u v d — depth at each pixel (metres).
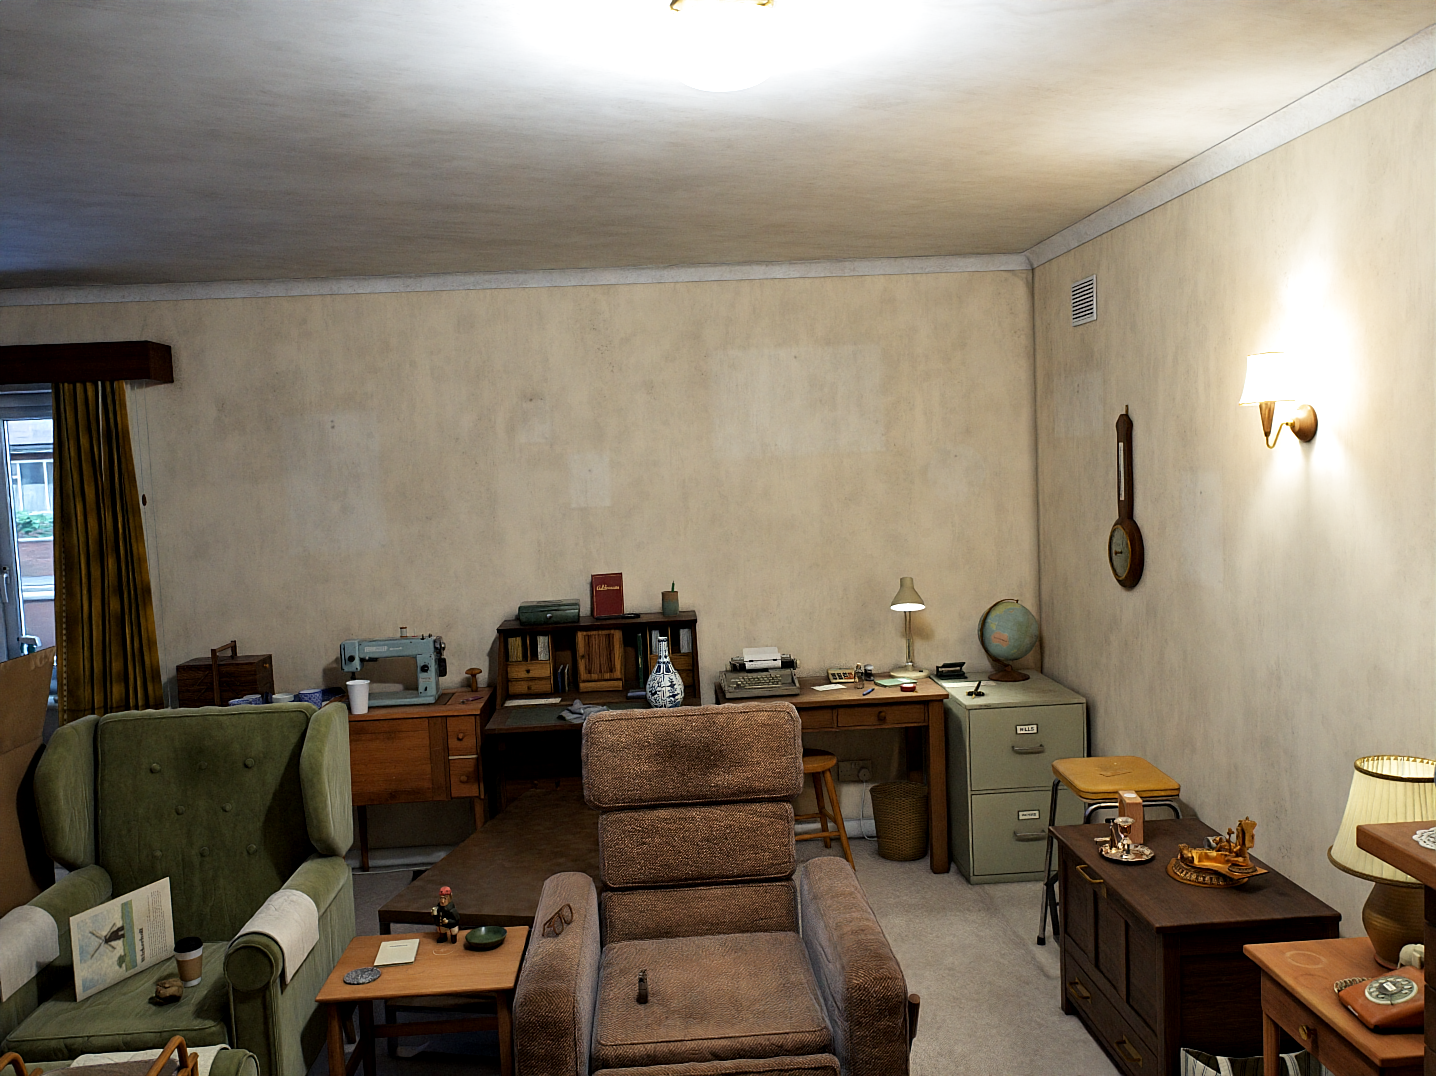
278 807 3.300
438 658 4.801
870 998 2.456
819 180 3.453
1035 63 2.469
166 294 4.794
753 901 3.105
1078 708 4.486
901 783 5.002
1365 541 2.738
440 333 4.879
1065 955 3.441
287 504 4.896
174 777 3.289
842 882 2.981
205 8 1.989
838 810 4.719
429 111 2.619
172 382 4.825
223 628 4.918
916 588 5.068
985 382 5.019
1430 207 2.458
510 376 4.908
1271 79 2.654
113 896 3.270
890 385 4.998
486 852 3.806
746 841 3.109
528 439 4.931
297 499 4.896
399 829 5.021
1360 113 2.680
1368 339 2.690
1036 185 3.648
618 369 4.930
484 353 4.895
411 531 4.932
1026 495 5.065
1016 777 4.493
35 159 2.867
